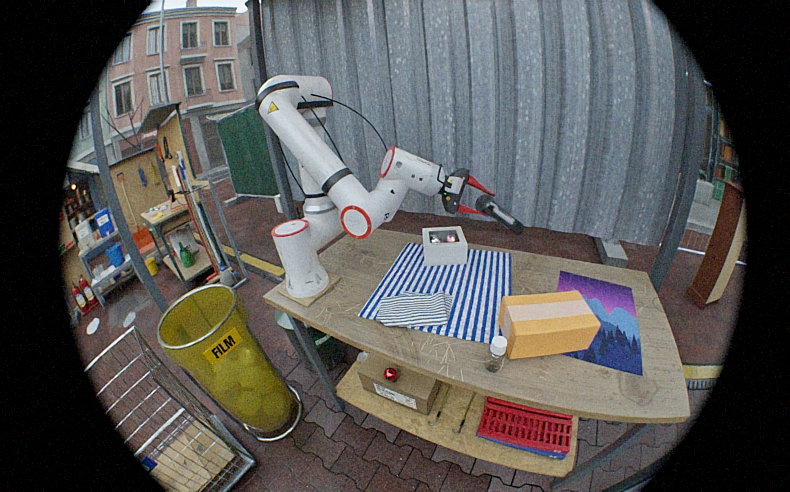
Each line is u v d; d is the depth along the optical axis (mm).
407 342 578
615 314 543
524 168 774
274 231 692
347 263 918
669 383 320
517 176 798
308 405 1210
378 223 551
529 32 563
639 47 417
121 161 2232
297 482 816
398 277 809
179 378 1269
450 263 843
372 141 998
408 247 977
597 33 470
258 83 1078
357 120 998
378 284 791
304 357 1346
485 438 847
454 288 734
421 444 1001
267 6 872
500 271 784
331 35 839
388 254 951
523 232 2779
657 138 507
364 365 1076
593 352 463
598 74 534
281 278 2305
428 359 529
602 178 661
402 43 750
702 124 365
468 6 596
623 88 504
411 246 982
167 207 2166
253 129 3810
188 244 2546
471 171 874
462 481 813
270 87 491
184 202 2268
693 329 1111
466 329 590
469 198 934
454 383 486
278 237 661
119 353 1328
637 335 464
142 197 2676
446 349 548
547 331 450
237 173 4682
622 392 357
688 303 1338
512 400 429
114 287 2316
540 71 609
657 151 523
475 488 774
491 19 591
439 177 579
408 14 695
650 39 375
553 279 719
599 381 399
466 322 610
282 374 1395
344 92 945
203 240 2177
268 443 985
